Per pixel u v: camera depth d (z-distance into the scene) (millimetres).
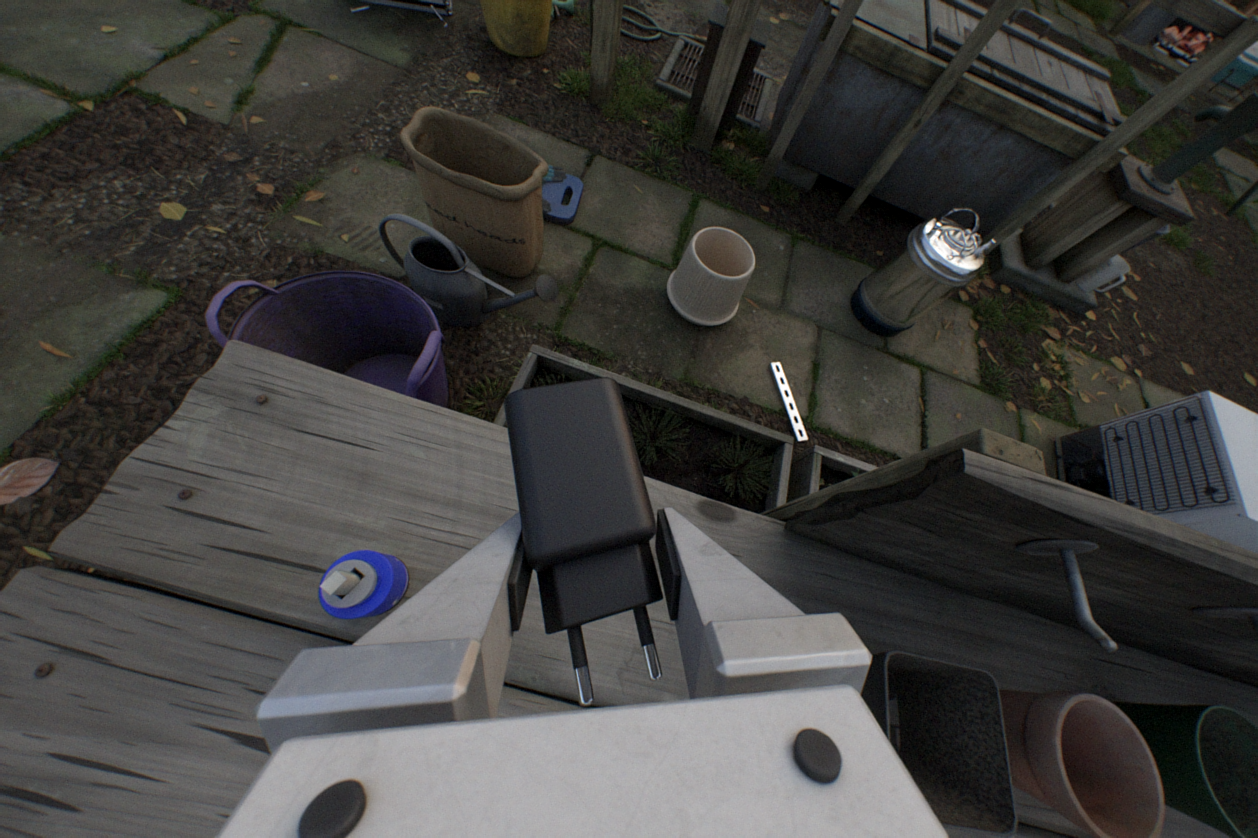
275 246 1235
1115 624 353
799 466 1124
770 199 1867
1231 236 2893
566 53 1936
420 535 308
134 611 257
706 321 1442
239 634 263
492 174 1262
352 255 1281
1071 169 1534
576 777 51
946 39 1409
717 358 1453
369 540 300
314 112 1460
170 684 248
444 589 91
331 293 969
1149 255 2501
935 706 315
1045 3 4010
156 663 250
